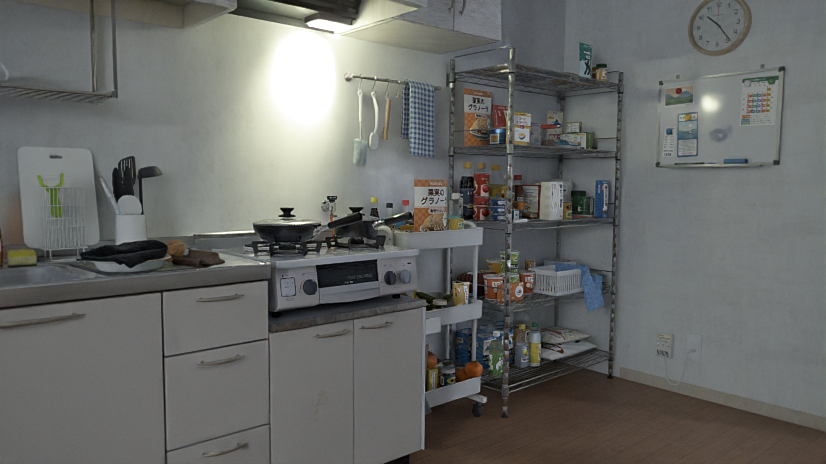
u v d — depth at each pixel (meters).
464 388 2.649
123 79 2.003
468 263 3.125
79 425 1.490
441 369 2.682
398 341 2.138
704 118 2.953
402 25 2.362
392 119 2.741
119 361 1.540
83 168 1.925
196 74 2.157
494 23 2.586
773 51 2.729
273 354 1.822
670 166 3.040
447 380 2.665
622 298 3.331
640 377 3.268
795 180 2.690
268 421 1.827
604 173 3.373
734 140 2.858
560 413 2.834
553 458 2.371
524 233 3.401
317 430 1.943
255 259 1.912
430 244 2.461
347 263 2.006
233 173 2.271
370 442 2.087
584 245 3.489
